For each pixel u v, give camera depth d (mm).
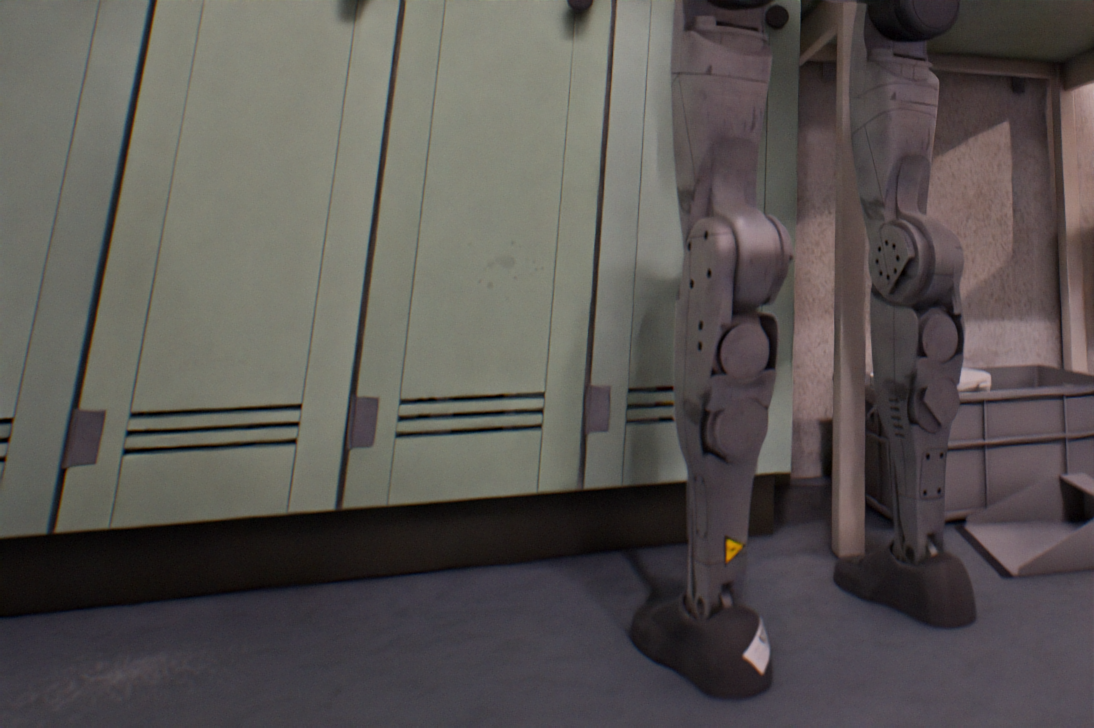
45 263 928
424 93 1085
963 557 1077
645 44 1189
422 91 1085
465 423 1026
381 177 1068
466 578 1012
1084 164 1826
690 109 893
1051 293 1738
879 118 1028
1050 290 1738
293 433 969
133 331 940
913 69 1046
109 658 807
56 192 943
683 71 906
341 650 822
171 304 956
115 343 933
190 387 947
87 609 925
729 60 891
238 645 834
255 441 1015
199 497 930
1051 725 681
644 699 725
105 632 866
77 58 975
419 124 1076
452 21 1114
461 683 755
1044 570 1017
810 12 1440
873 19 1059
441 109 1088
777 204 1204
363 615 905
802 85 1652
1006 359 1677
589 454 1062
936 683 750
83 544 940
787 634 853
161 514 916
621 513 1119
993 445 1262
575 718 695
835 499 1104
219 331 966
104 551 945
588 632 860
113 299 940
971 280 1685
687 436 812
